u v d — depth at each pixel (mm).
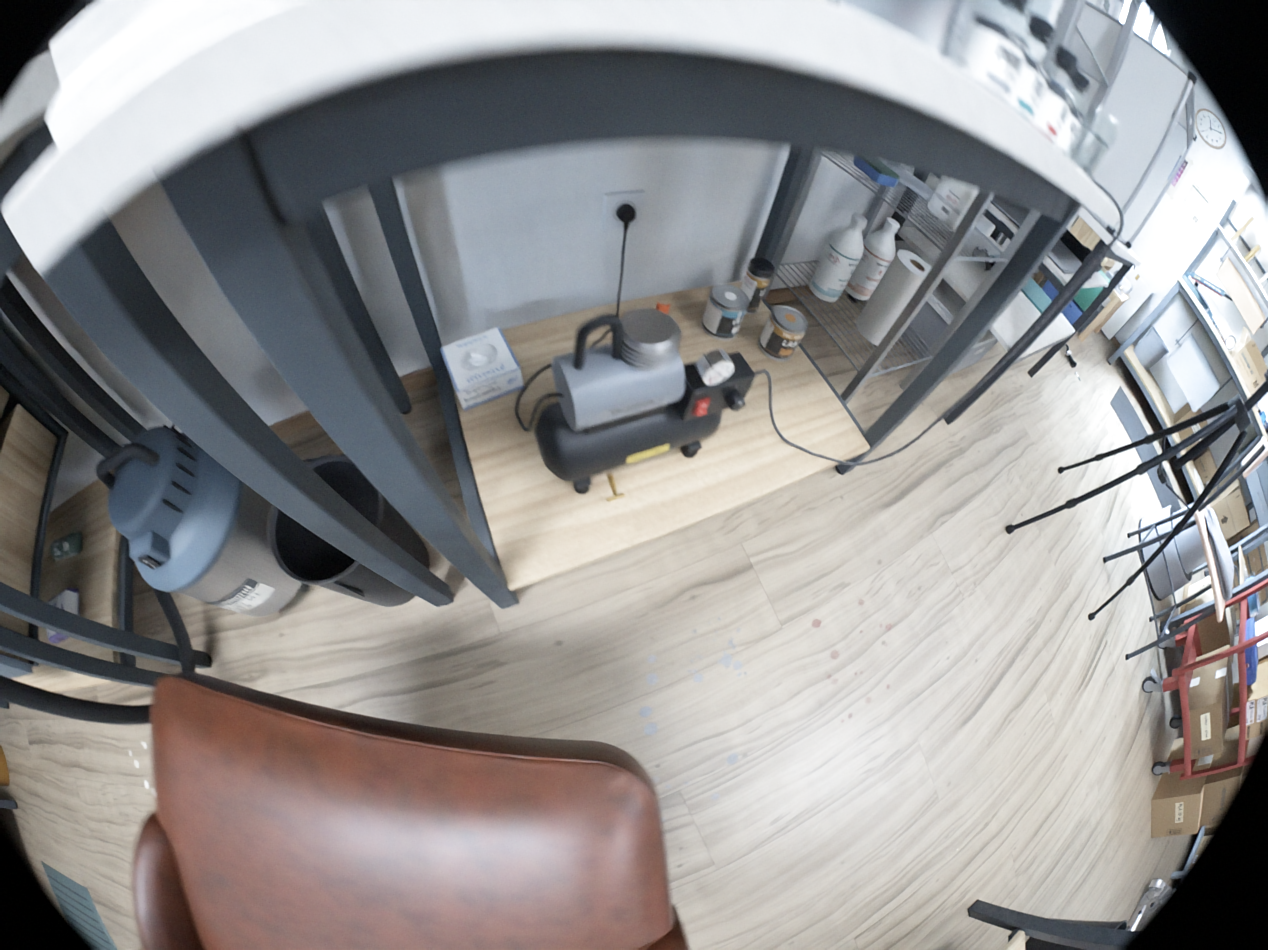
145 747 452
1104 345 1602
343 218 544
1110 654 662
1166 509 752
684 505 707
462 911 163
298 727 221
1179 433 1088
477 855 186
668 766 623
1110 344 1651
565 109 118
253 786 179
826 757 625
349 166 105
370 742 227
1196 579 760
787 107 136
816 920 444
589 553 660
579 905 173
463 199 617
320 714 240
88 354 392
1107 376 1401
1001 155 175
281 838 164
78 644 375
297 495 296
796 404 826
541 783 222
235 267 108
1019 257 361
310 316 144
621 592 770
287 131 82
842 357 1103
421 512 321
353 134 96
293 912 134
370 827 184
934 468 947
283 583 618
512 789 218
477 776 222
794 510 868
